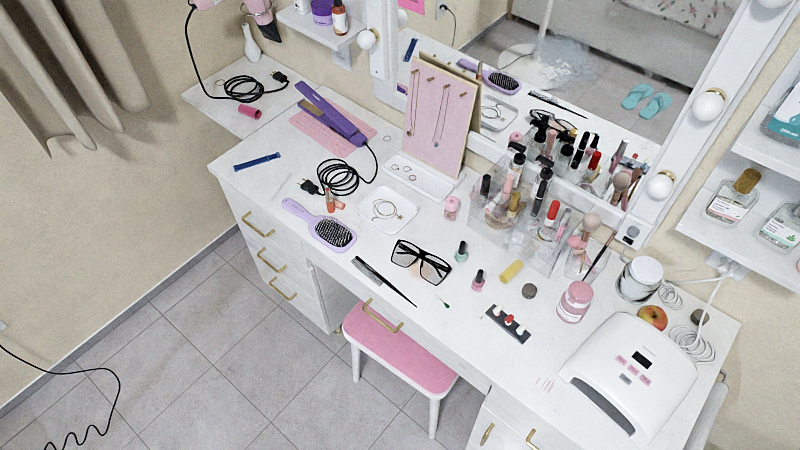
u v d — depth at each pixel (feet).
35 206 4.812
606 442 3.206
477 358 3.542
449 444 5.554
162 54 5.022
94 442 5.591
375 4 3.854
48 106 4.190
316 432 5.639
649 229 3.453
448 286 3.886
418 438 5.594
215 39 5.404
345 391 5.909
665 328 3.667
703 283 3.708
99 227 5.483
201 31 5.226
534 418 3.480
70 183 4.967
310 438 5.601
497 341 3.616
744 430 4.440
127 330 6.388
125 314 6.409
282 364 6.109
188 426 5.686
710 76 2.597
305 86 4.882
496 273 3.953
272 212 4.329
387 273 3.959
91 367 6.102
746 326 3.698
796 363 3.613
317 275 4.890
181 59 5.213
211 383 5.976
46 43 3.962
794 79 2.295
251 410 5.787
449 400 5.839
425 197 4.417
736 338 3.833
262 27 4.977
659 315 3.537
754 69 2.505
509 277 3.839
